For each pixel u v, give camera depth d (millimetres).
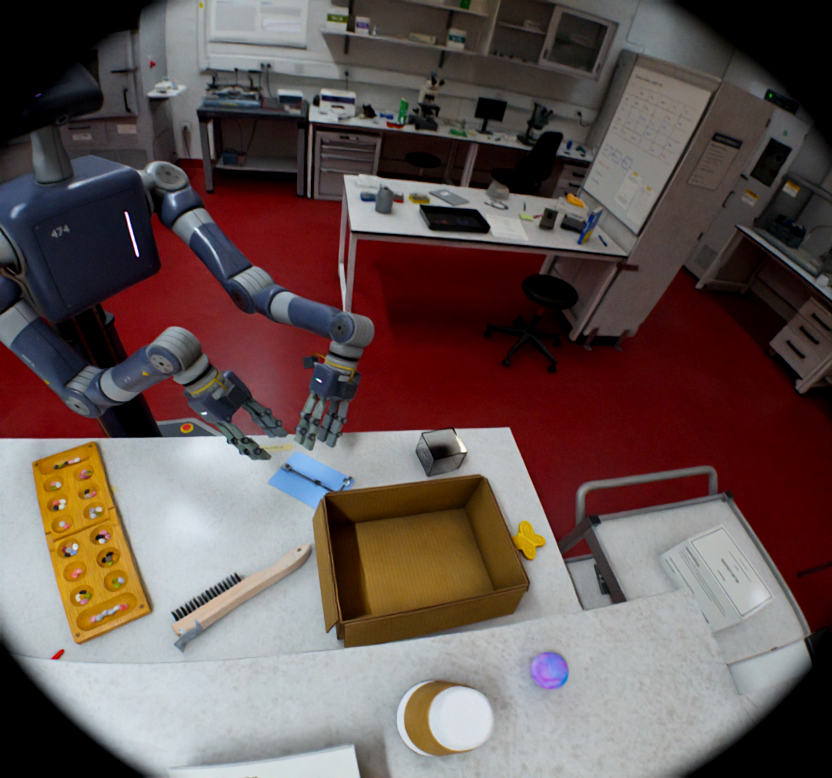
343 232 2770
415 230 2152
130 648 608
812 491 2343
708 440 2504
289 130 4034
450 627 672
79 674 322
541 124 3857
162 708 322
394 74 3732
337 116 3407
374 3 3282
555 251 2352
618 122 2426
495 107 3871
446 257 3557
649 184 2234
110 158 3235
